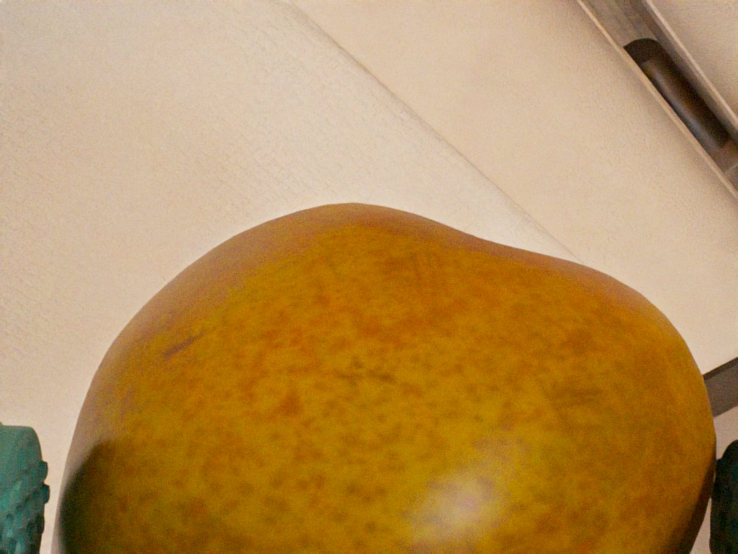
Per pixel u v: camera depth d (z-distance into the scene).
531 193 0.411
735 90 0.422
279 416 0.146
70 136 0.350
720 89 0.427
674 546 0.158
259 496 0.144
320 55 0.353
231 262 0.168
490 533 0.144
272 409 0.147
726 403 1.710
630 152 0.414
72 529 0.161
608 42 0.402
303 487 0.143
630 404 0.152
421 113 0.377
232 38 0.342
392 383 0.146
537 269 0.158
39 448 0.169
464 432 0.144
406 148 0.384
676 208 0.437
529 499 0.144
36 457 0.163
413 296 0.152
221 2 0.334
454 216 0.409
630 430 0.151
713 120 0.503
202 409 0.150
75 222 0.371
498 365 0.147
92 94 0.343
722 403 1.713
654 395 0.154
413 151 0.386
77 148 0.354
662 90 0.482
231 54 0.346
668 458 0.154
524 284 0.155
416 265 0.155
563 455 0.146
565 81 0.386
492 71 0.373
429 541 0.143
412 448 0.143
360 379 0.146
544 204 0.416
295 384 0.148
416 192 0.398
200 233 0.386
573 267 0.164
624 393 0.152
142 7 0.329
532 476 0.145
